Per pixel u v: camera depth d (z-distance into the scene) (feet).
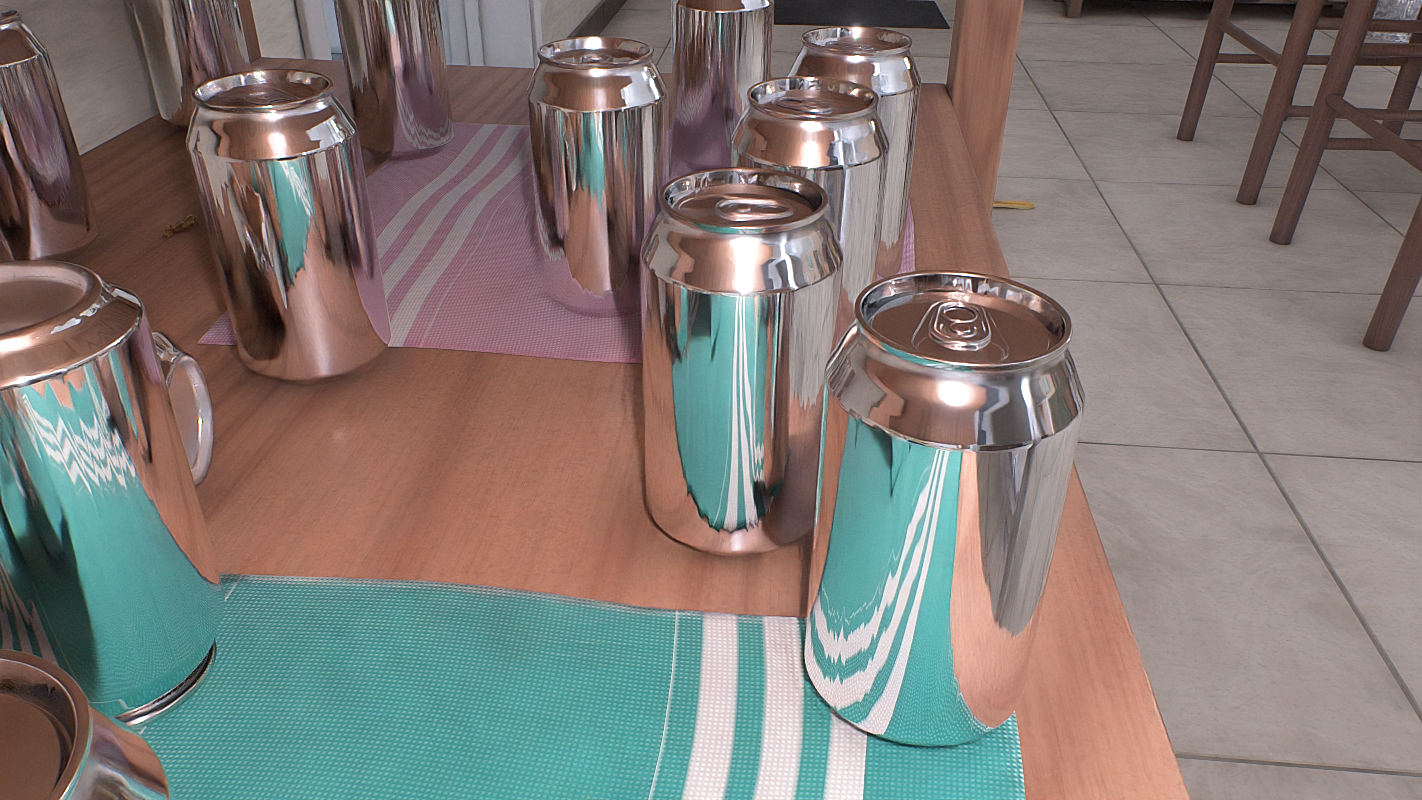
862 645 0.967
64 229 1.907
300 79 1.518
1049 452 0.857
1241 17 10.657
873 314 0.939
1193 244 5.714
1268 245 5.716
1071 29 10.102
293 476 1.401
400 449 1.459
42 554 0.895
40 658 0.546
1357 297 5.183
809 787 0.993
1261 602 3.306
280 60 3.205
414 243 2.054
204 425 1.378
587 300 1.750
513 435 1.493
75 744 0.500
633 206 1.684
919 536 0.882
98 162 2.415
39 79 1.813
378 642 1.143
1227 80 8.595
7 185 1.822
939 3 11.051
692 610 1.196
